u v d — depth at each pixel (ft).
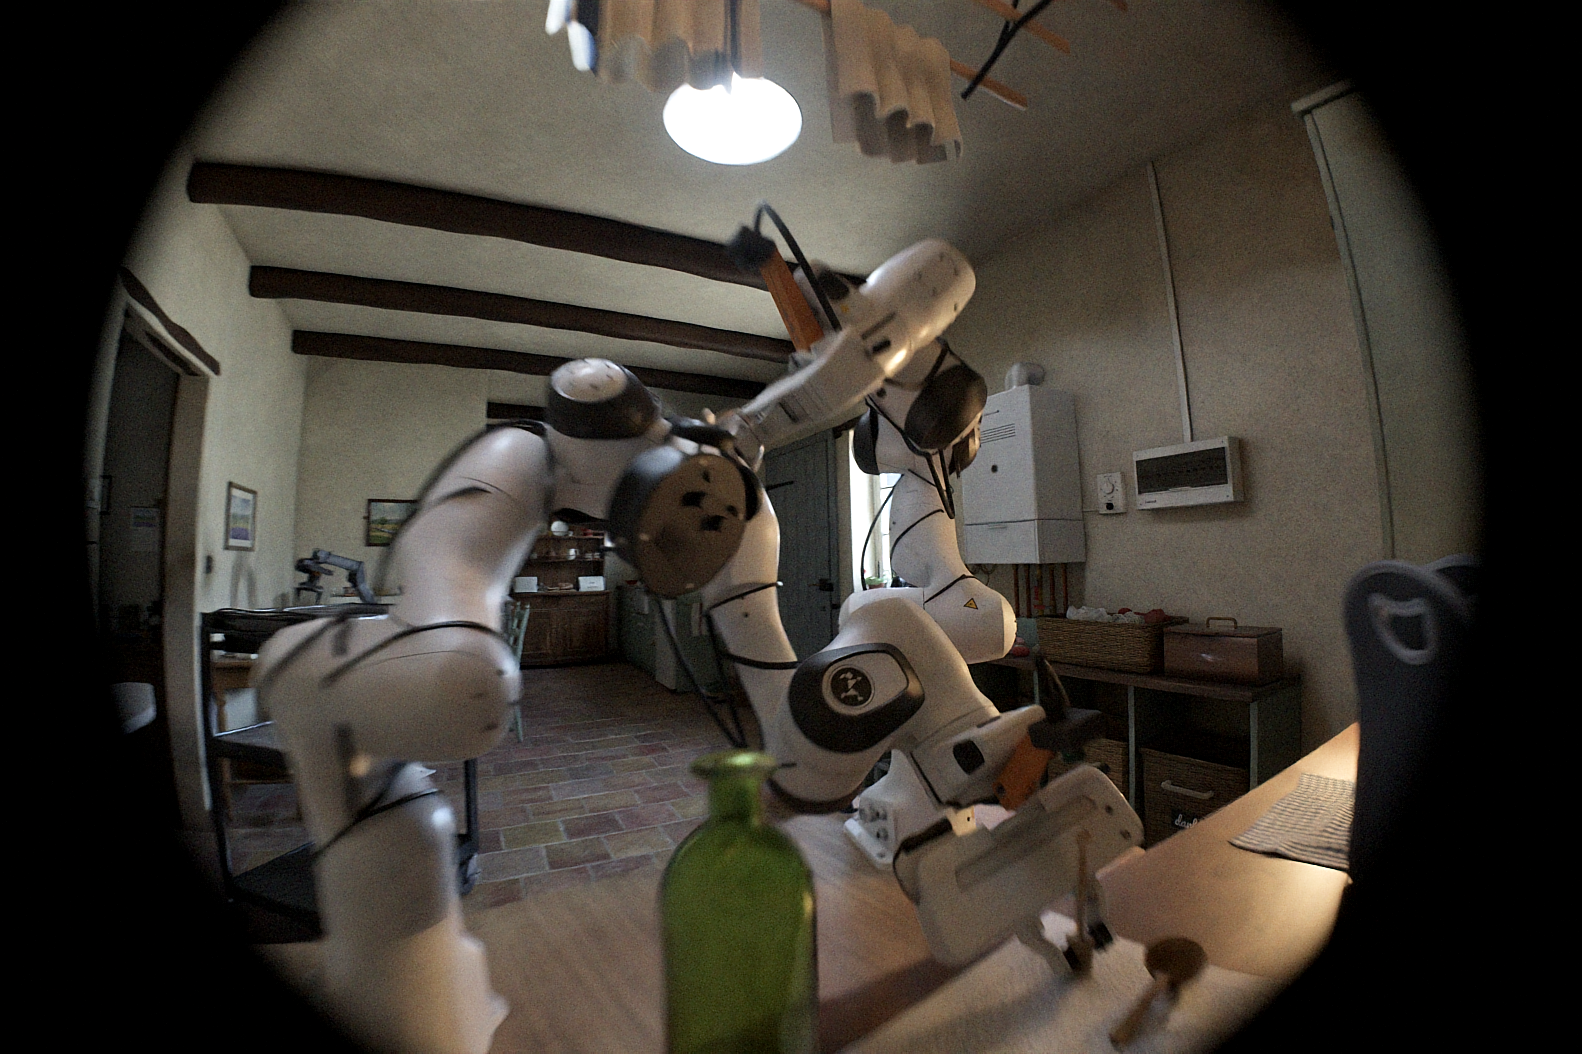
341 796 1.440
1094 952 1.393
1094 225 8.123
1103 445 7.993
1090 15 5.107
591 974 1.921
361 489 13.559
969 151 7.288
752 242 1.720
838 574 13.538
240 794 8.700
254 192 6.578
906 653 1.699
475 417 14.929
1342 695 5.341
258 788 9.266
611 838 8.418
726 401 19.151
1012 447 8.140
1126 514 7.665
